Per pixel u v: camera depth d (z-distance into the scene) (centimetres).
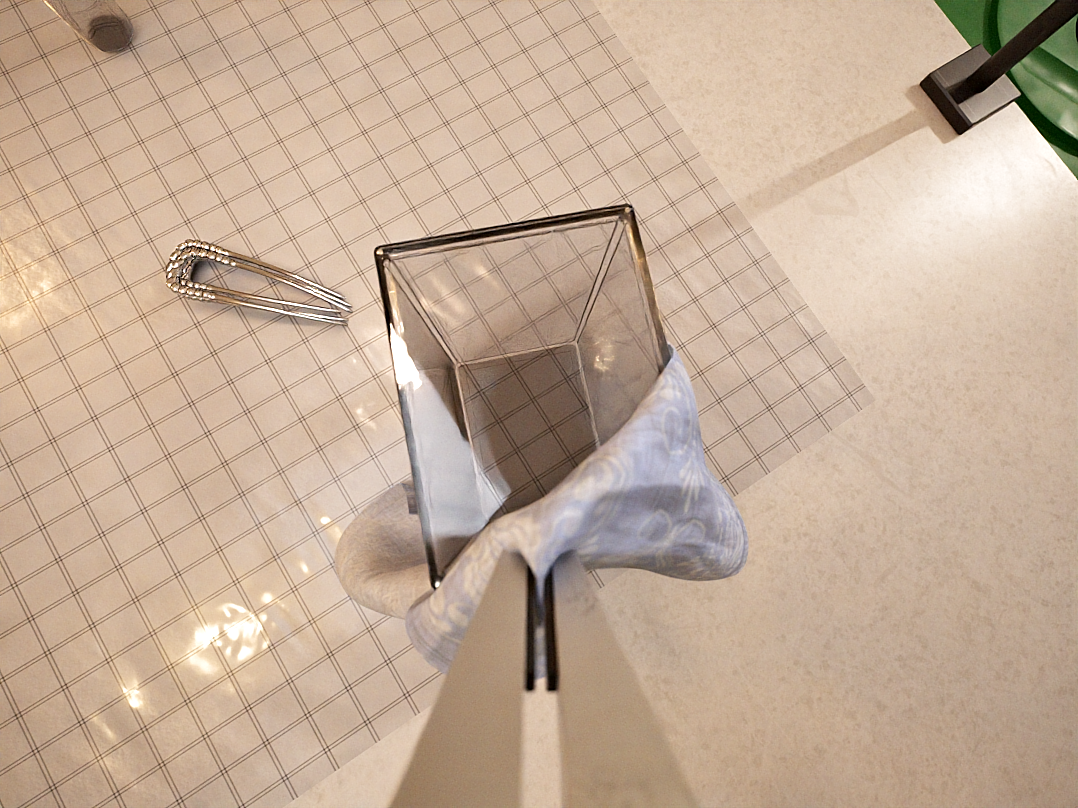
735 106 37.0
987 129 37.9
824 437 33.6
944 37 38.9
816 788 30.3
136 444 30.9
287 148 34.4
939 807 30.5
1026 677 31.9
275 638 29.7
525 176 35.1
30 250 32.4
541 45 36.7
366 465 31.5
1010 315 35.7
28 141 33.5
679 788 5.5
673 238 35.0
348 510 31.1
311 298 32.9
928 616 32.2
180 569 30.0
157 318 32.2
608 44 37.1
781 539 32.4
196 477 30.9
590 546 11.0
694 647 31.1
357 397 32.1
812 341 34.5
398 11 36.5
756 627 31.5
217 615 29.7
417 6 36.6
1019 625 32.4
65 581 29.6
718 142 36.5
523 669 7.1
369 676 29.7
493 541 10.7
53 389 31.2
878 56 38.3
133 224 33.0
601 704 6.6
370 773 29.0
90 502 30.3
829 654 31.5
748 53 37.7
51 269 32.3
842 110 37.4
